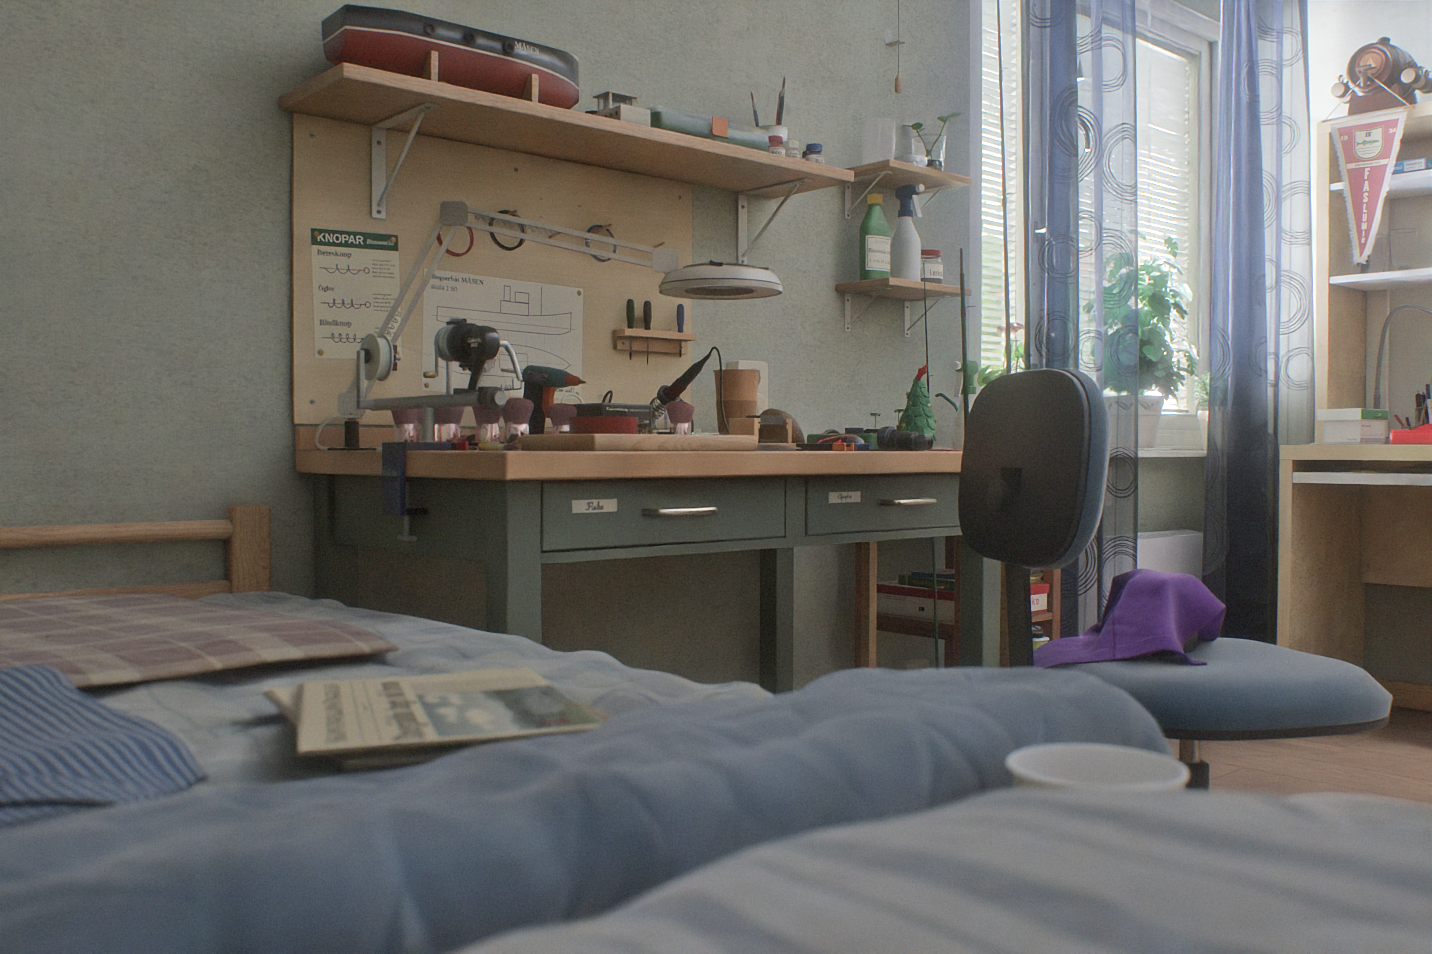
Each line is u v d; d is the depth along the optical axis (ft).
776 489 5.950
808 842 1.317
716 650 8.282
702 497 5.647
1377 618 12.018
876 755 2.129
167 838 1.759
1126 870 1.116
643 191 7.756
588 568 7.588
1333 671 5.389
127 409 5.825
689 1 8.018
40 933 1.290
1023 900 1.086
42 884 1.359
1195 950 0.976
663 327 7.882
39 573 5.587
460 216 6.290
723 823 1.868
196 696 3.414
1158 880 1.086
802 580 8.799
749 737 2.181
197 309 6.028
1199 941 0.988
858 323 9.127
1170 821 1.234
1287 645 10.945
